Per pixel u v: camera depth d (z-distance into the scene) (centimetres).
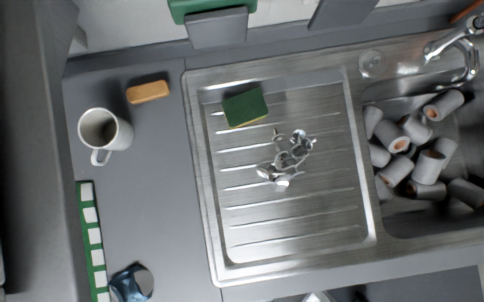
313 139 61.2
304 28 57.9
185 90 61.2
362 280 60.2
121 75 61.7
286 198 60.9
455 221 66.0
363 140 61.0
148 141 61.2
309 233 60.7
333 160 61.5
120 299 56.4
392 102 78.7
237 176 61.3
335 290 148.7
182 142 61.2
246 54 61.9
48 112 22.9
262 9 50.5
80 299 22.8
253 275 59.8
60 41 34.8
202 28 32.6
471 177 76.8
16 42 23.2
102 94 61.5
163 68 61.8
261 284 60.1
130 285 56.6
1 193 22.7
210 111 61.8
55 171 22.8
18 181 22.7
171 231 60.5
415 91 75.6
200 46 36.9
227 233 60.8
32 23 23.2
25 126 22.9
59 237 22.6
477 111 72.1
